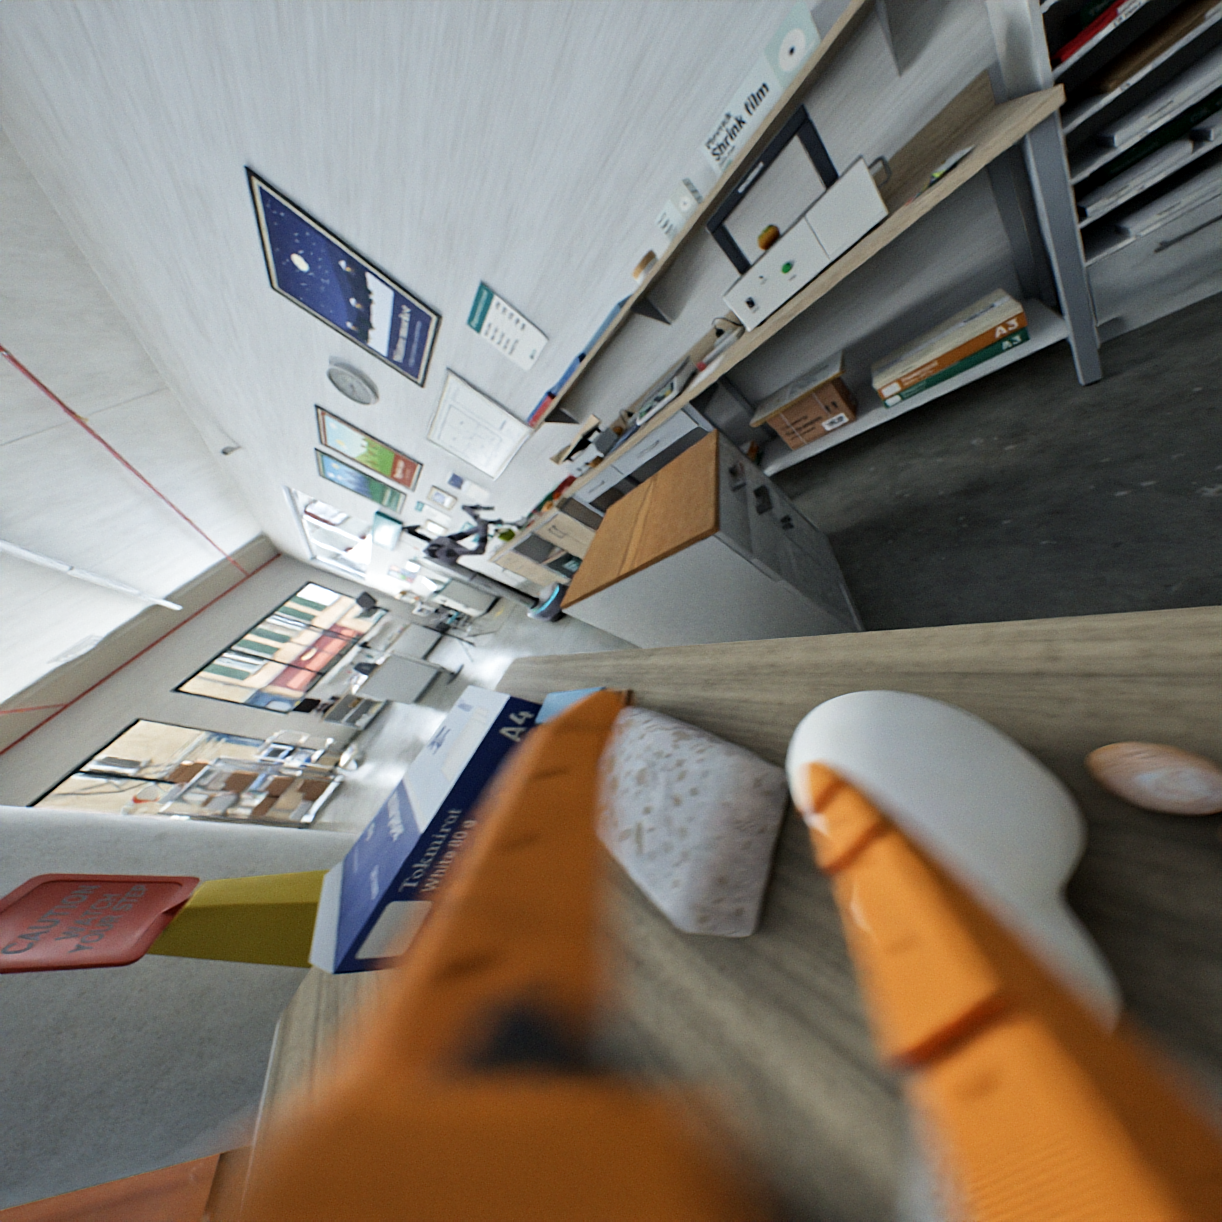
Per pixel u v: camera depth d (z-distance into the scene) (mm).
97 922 632
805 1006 138
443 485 3608
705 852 159
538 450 2796
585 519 2635
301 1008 392
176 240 1980
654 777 203
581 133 1262
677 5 1004
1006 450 1200
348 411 2934
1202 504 772
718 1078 141
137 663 6247
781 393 1725
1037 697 150
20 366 2268
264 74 1322
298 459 3855
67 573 3726
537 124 1268
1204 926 97
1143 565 773
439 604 7022
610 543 1172
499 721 416
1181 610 138
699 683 296
